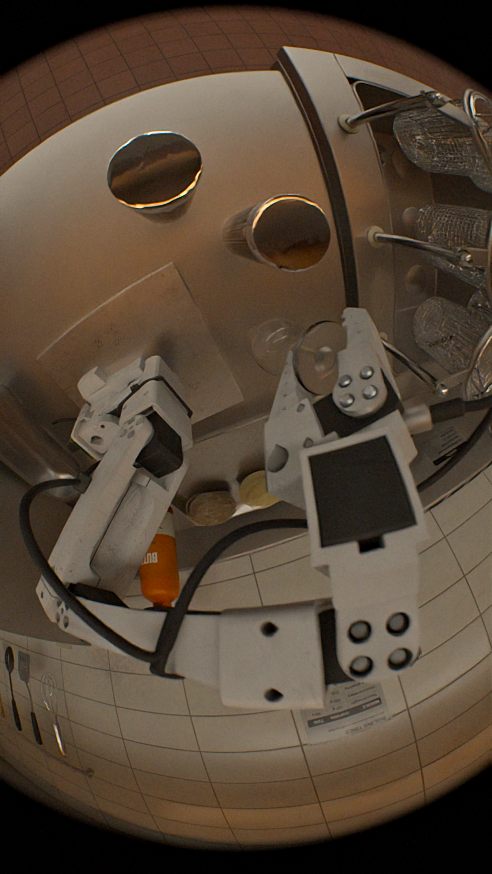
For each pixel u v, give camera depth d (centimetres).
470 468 32.4
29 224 12.0
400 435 7.3
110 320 20.8
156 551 36.8
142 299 20.3
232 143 11.7
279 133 11.0
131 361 24.4
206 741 19.5
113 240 16.3
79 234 14.8
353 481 6.0
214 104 8.0
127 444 13.6
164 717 24.3
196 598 43.7
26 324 18.7
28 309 17.7
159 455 15.1
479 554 28.3
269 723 21.3
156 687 30.0
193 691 28.8
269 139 11.5
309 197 16.3
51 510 33.4
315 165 13.6
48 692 25.8
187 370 26.7
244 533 8.7
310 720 19.9
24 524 5.8
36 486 8.1
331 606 8.2
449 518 36.5
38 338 20.2
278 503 51.6
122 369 24.3
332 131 12.8
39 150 6.6
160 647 5.3
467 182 17.8
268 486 10.2
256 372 29.8
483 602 21.6
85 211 13.5
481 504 34.3
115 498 12.7
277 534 46.9
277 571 43.6
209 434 35.3
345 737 14.8
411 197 33.1
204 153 12.1
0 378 21.3
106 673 32.5
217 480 43.0
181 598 6.5
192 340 24.4
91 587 10.8
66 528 11.6
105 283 18.9
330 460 6.7
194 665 5.2
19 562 22.4
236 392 30.1
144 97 6.0
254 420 32.6
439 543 34.5
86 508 11.8
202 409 30.8
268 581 42.6
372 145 13.5
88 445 21.2
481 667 12.2
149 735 20.4
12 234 11.8
